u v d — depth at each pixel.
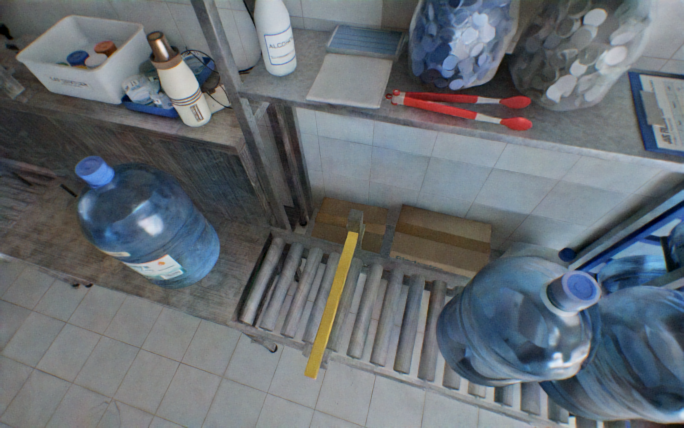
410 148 1.109
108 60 0.855
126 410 1.318
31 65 0.890
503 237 1.390
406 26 0.777
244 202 1.080
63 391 1.365
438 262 1.194
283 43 0.672
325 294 1.070
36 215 1.280
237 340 1.437
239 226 1.209
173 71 0.735
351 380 1.334
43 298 1.582
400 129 1.051
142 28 0.929
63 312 1.541
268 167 0.973
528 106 0.650
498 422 1.236
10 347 1.469
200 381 1.359
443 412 1.261
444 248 1.221
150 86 0.876
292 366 1.372
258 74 0.745
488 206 1.247
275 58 0.694
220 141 0.838
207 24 0.599
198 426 1.277
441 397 1.288
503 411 0.871
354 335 1.006
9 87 0.941
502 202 1.204
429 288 1.371
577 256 1.297
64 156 1.190
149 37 0.691
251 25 0.892
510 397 0.911
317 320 1.029
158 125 0.880
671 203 0.927
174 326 1.482
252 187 0.979
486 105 0.658
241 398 1.320
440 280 1.085
